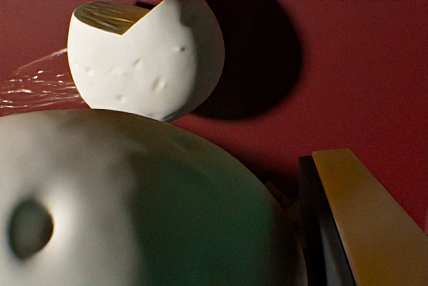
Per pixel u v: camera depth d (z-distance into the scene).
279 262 0.087
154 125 0.091
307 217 0.095
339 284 0.076
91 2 0.301
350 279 0.076
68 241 0.074
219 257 0.080
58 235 0.075
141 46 0.267
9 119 0.090
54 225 0.076
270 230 0.088
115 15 0.289
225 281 0.080
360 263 0.077
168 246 0.077
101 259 0.074
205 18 0.275
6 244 0.074
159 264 0.076
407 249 0.078
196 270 0.079
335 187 0.090
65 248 0.074
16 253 0.073
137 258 0.075
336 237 0.082
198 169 0.085
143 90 0.275
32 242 0.075
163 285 0.075
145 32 0.265
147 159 0.083
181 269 0.077
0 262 0.073
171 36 0.266
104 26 0.274
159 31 0.265
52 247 0.074
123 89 0.277
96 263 0.074
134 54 0.269
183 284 0.077
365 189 0.089
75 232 0.075
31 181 0.078
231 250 0.081
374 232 0.081
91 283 0.073
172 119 0.290
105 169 0.080
